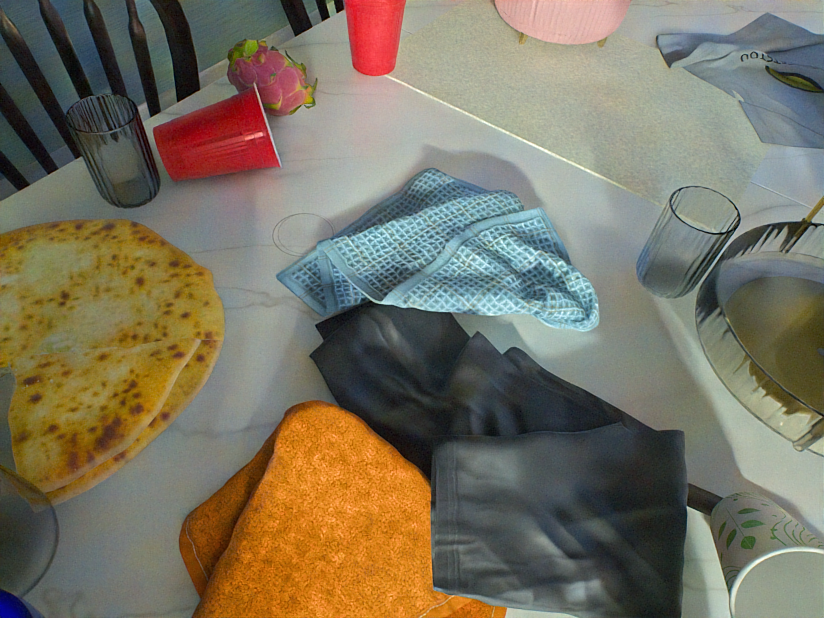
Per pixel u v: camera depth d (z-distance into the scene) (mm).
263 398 519
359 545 420
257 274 601
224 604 393
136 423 473
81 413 475
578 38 862
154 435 483
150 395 487
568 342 578
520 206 638
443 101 799
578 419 520
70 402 479
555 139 765
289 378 532
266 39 2390
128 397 484
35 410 472
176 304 556
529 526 441
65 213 633
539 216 630
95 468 459
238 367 535
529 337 578
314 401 452
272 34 2407
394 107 788
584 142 766
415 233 618
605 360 568
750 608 404
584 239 664
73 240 594
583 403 526
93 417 473
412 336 560
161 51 2032
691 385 558
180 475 473
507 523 440
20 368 497
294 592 402
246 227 639
